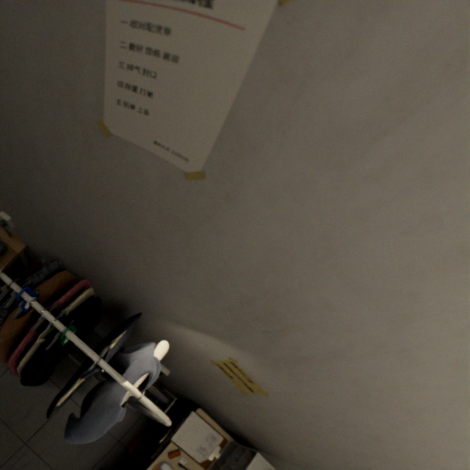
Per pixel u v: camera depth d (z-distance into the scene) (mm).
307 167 161
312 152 143
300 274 277
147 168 384
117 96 283
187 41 142
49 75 315
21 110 454
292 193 204
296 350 389
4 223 1260
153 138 315
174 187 375
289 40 74
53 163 577
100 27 182
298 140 147
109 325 1569
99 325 1789
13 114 484
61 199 718
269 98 137
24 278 902
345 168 120
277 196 227
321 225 194
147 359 712
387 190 92
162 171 364
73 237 897
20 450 1947
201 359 863
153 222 503
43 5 178
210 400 1133
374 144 79
